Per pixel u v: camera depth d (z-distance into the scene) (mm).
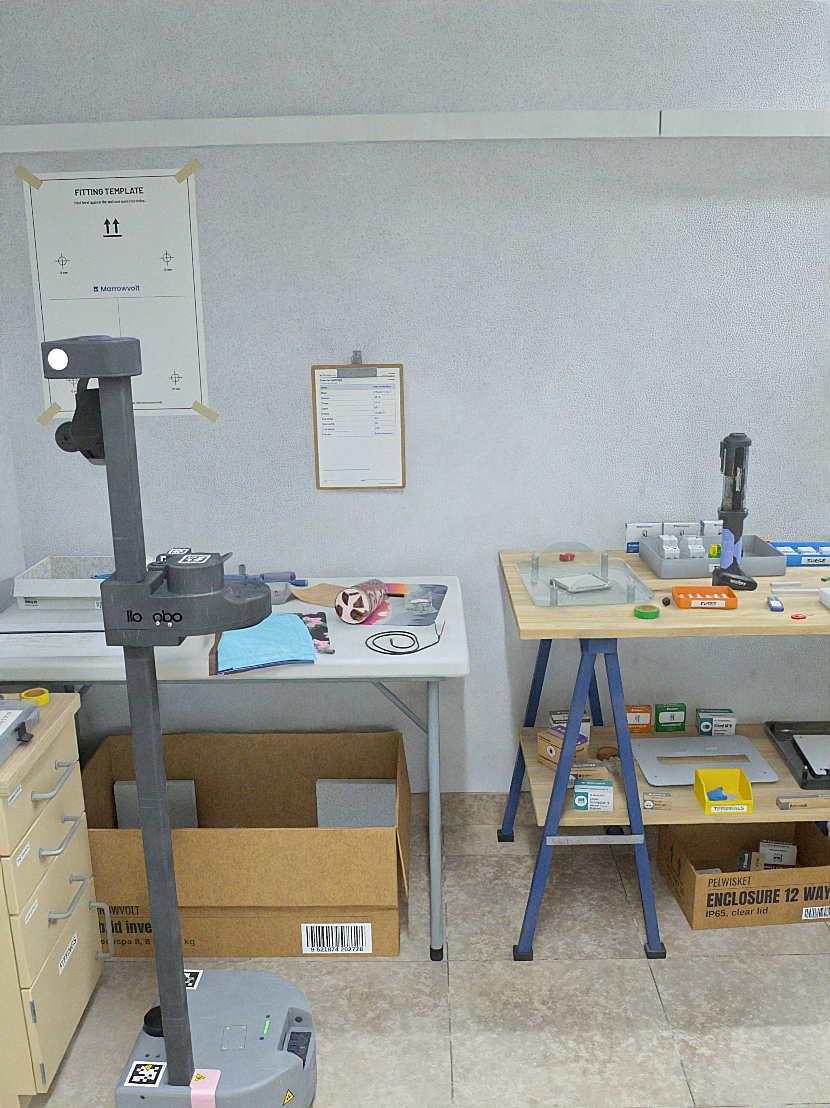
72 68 2431
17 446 2670
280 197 2504
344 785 2747
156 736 1599
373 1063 2030
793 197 2491
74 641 2244
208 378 2620
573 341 2587
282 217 2517
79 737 2760
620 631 2090
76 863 2074
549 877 2662
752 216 2504
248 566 2748
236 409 2640
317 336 2590
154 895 1666
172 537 2729
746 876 2397
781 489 2679
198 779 2791
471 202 2503
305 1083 1866
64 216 2517
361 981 2275
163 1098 1753
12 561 2669
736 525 2285
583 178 2486
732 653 2798
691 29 2395
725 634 2089
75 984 2048
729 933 2412
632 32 2399
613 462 2666
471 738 2870
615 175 2483
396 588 2587
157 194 2502
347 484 2669
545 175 2485
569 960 2332
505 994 2224
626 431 2644
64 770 2018
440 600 2484
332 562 2743
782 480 2673
